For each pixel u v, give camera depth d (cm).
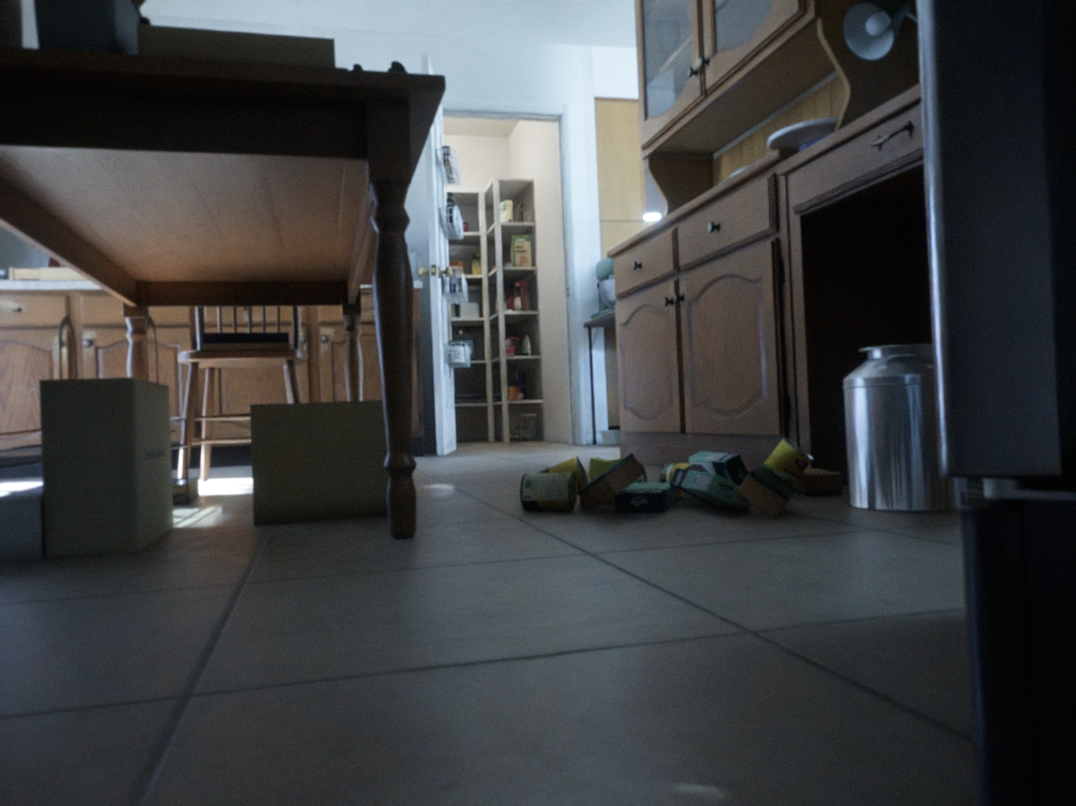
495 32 502.7
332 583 105.1
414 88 136.8
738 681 61.3
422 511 182.6
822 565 103.6
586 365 520.8
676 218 270.0
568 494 171.1
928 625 74.5
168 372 412.1
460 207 679.0
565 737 52.1
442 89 137.9
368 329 435.3
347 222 225.6
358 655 72.2
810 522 141.3
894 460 150.9
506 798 44.2
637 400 308.6
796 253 198.5
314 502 173.1
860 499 156.4
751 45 244.2
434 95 139.6
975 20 36.0
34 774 50.2
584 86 525.1
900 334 205.3
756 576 98.6
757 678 61.8
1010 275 35.4
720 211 240.1
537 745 51.0
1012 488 35.8
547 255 590.7
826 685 59.7
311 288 316.3
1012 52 35.3
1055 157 35.7
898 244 205.8
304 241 246.9
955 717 52.9
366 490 176.2
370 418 176.9
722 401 243.5
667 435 287.6
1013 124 35.3
